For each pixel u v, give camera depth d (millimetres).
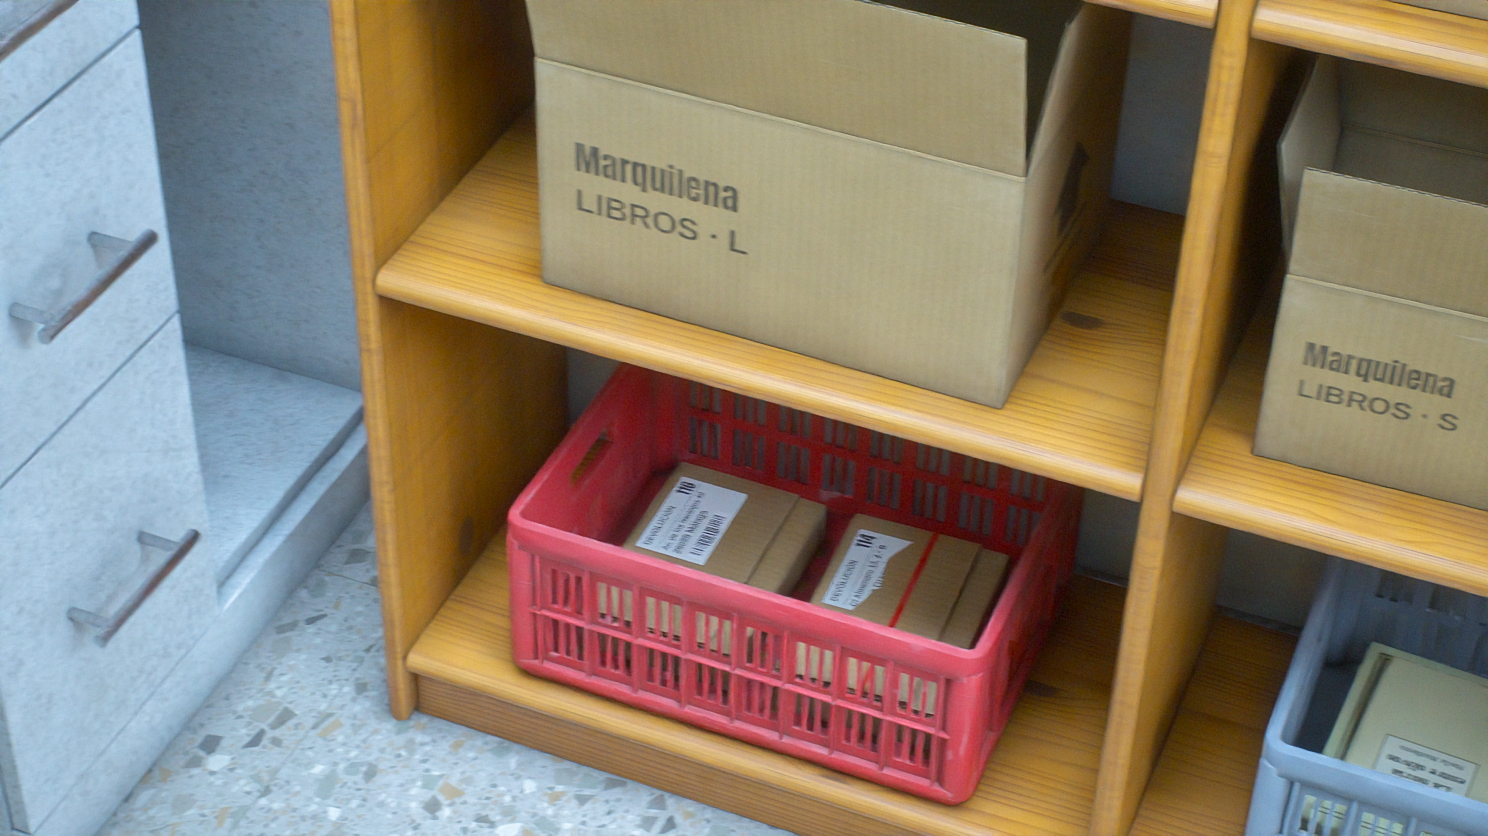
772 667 2031
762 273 1825
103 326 1913
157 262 1962
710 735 2098
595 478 2193
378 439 2020
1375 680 2072
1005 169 1690
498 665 2155
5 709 1923
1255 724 2122
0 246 1762
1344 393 1720
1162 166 2004
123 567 2033
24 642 1923
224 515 2284
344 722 2211
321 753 2182
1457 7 1511
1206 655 2185
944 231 1740
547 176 1854
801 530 2219
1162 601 1844
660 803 2146
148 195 1925
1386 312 1672
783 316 1840
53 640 1962
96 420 1938
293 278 2374
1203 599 2103
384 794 2147
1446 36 1495
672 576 2001
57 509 1919
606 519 2247
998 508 2221
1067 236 1862
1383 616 2127
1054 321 1894
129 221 1909
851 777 2065
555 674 2122
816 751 2054
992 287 1750
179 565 2118
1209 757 2091
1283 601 2207
